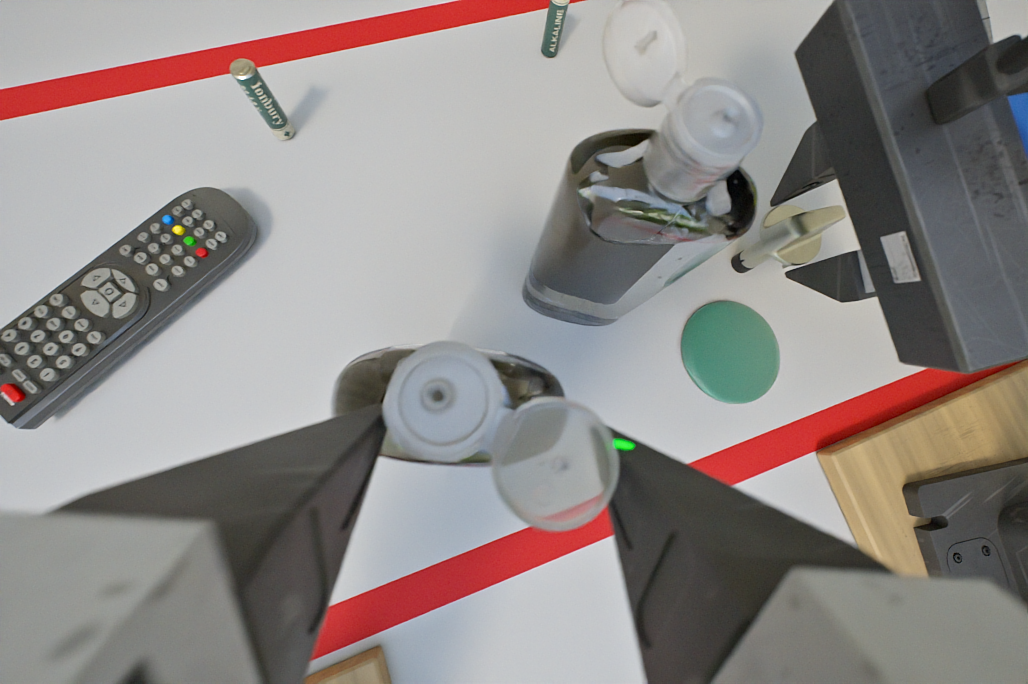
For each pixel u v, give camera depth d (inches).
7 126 9.57
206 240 8.87
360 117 10.56
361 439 2.83
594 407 9.76
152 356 8.95
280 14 10.88
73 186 9.46
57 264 9.10
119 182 9.59
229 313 9.29
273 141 10.18
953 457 9.88
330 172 10.19
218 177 9.86
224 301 9.33
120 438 8.58
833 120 4.87
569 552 9.07
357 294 9.68
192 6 10.66
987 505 9.36
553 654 8.66
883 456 9.70
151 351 8.96
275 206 9.87
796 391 10.38
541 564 8.96
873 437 9.78
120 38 10.28
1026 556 8.83
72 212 9.35
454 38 11.31
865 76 4.25
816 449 10.13
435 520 8.91
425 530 8.85
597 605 8.93
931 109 4.12
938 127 4.12
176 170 9.79
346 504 2.67
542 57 11.49
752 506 2.41
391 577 8.61
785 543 2.01
